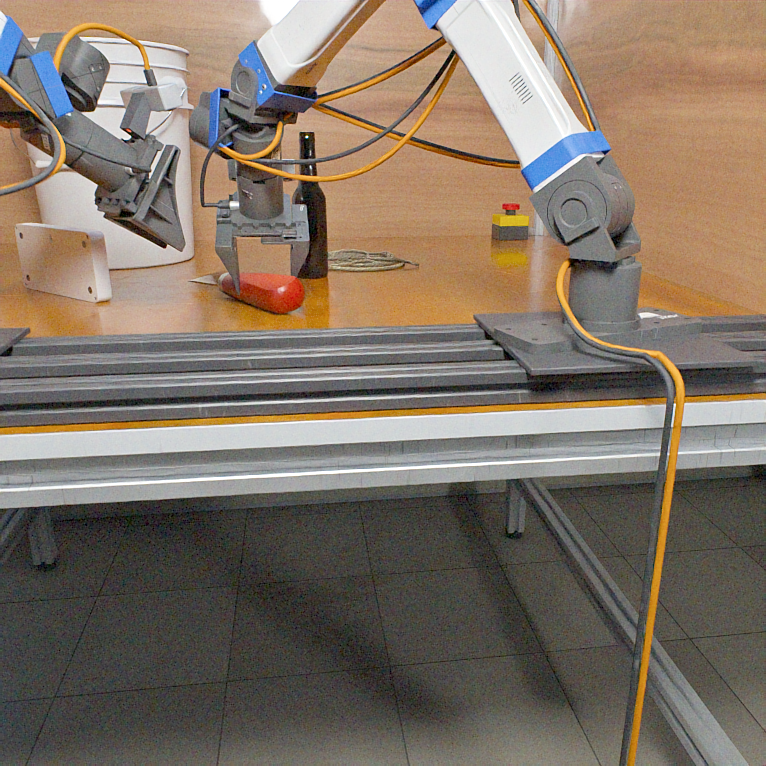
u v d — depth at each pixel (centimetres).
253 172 84.2
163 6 147.7
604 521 202.1
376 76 78.9
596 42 136.9
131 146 81.4
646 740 127.5
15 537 157.2
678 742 127.1
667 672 113.7
